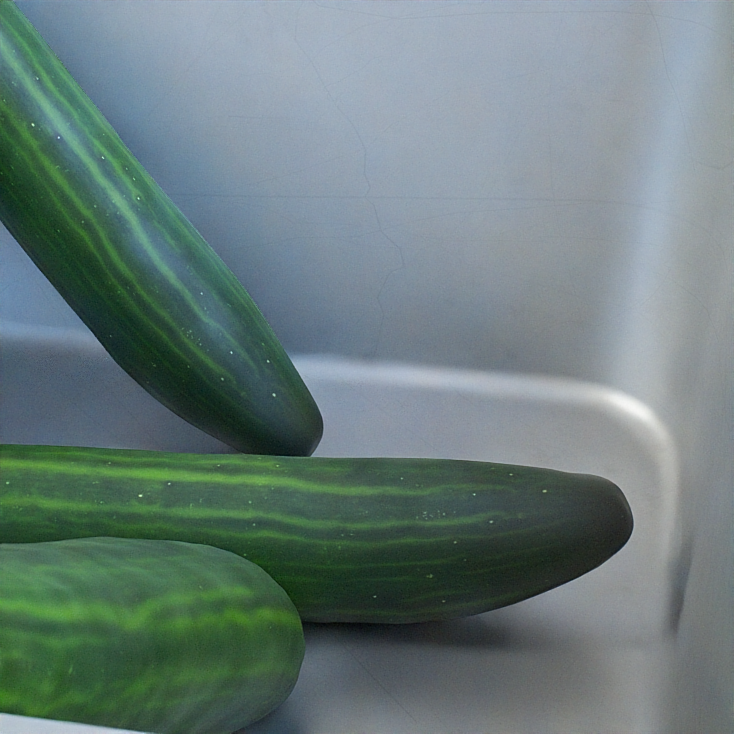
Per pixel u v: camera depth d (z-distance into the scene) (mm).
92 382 478
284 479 377
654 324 448
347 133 447
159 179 464
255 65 443
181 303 422
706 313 425
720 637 304
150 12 441
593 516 370
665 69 420
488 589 374
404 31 431
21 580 215
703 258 426
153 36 444
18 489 379
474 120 439
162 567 274
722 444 354
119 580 250
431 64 434
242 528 374
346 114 445
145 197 423
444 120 440
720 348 393
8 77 411
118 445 453
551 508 371
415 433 457
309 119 447
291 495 374
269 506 374
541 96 432
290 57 440
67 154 415
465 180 447
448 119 440
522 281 458
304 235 464
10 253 484
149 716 258
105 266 421
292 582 376
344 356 479
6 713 202
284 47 439
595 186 441
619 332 456
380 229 459
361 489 374
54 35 449
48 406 469
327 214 459
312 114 446
